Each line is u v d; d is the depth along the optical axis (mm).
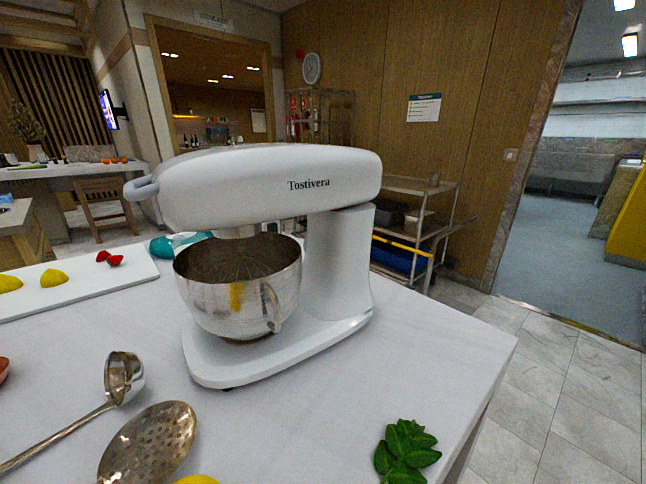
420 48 2161
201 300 379
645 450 1188
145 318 591
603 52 4269
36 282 704
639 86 4698
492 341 531
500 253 2167
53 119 4513
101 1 2836
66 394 421
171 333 548
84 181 3044
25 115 4020
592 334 1867
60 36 3983
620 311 2107
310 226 560
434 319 592
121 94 3418
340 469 329
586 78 5090
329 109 2943
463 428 375
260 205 369
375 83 2538
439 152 2283
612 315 2061
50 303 619
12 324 572
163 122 2744
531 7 1634
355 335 545
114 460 333
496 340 533
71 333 547
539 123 1754
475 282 2372
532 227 3942
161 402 390
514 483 1075
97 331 553
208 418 387
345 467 331
